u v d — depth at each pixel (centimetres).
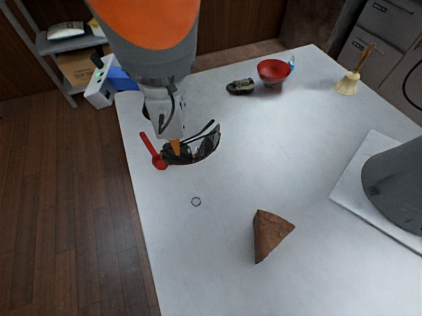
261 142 62.8
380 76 173.6
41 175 157.0
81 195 147.4
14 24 136.8
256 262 42.8
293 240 47.2
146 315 108.9
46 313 110.1
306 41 212.7
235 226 49.2
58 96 206.9
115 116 190.0
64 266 122.4
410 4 140.5
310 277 43.1
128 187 150.3
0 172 159.1
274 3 226.0
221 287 42.4
